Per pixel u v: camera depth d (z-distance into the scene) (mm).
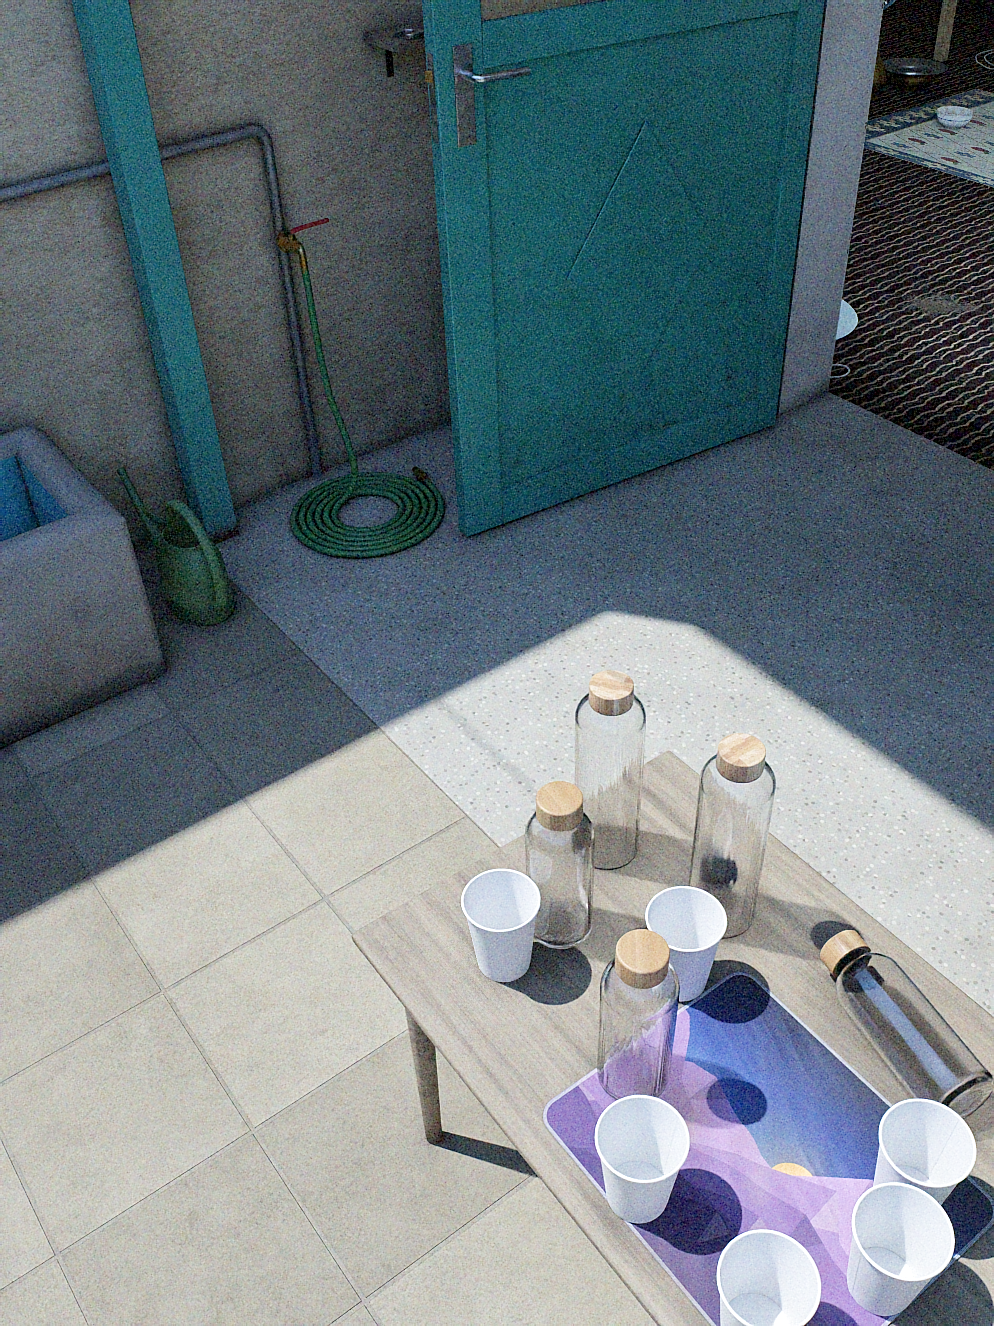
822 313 3098
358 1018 1837
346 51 2525
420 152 2763
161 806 2193
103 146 2323
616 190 2491
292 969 1910
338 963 1916
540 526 2840
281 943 1950
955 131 5017
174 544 2648
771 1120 1196
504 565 2726
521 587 2660
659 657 2461
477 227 2358
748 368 3002
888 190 4489
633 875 1446
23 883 2065
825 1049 1254
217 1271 1549
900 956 1341
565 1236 1569
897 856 2038
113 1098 1746
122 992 1887
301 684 2439
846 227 2978
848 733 2271
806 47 2526
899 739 2253
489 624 2564
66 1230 1596
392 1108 1720
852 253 4032
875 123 5127
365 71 2575
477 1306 1505
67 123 2259
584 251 2535
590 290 2601
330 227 2722
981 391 3268
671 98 2442
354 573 2724
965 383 3306
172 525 2564
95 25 2090
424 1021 1303
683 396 2938
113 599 2307
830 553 2715
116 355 2566
